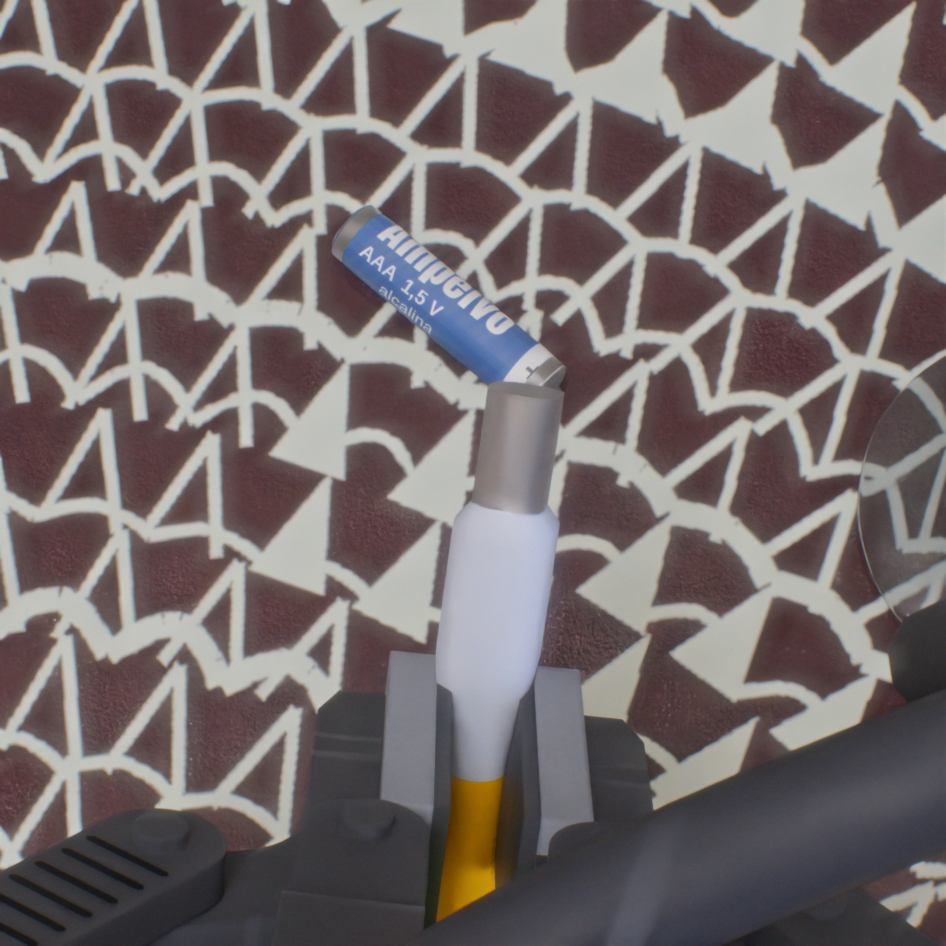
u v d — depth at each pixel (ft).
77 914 0.703
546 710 0.863
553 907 0.316
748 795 0.317
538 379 1.337
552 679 0.886
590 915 0.315
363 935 0.679
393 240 1.358
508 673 0.860
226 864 0.770
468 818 0.890
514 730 0.877
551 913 0.316
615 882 0.315
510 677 0.862
